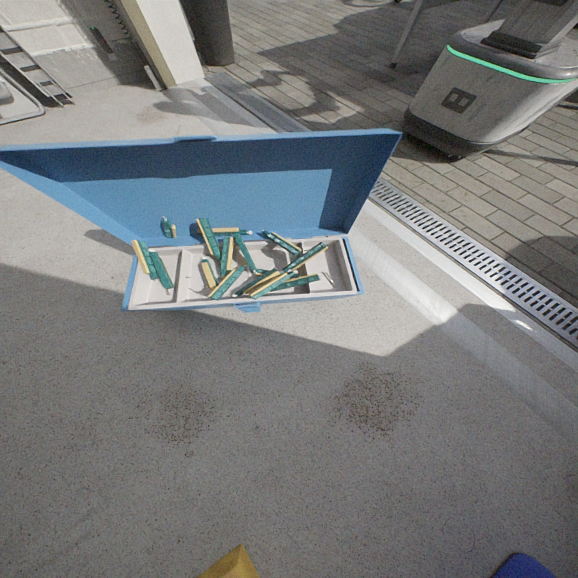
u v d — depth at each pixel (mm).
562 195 584
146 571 278
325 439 341
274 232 341
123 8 605
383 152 200
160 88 820
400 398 366
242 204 275
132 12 618
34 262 484
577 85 451
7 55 618
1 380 377
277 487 315
